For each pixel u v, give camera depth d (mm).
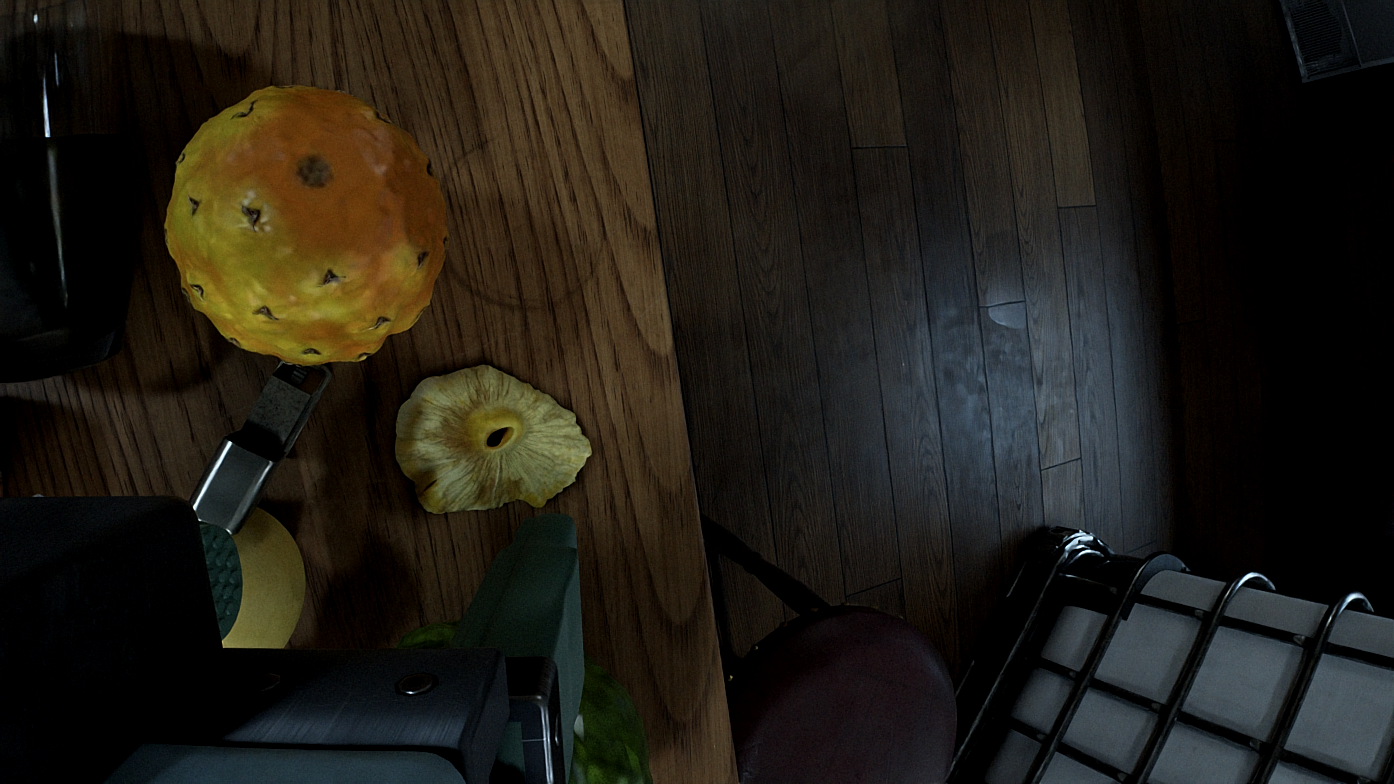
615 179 321
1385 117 2766
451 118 293
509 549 146
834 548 1676
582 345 319
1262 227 2236
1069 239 1925
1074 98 1916
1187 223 2135
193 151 180
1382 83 2764
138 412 256
